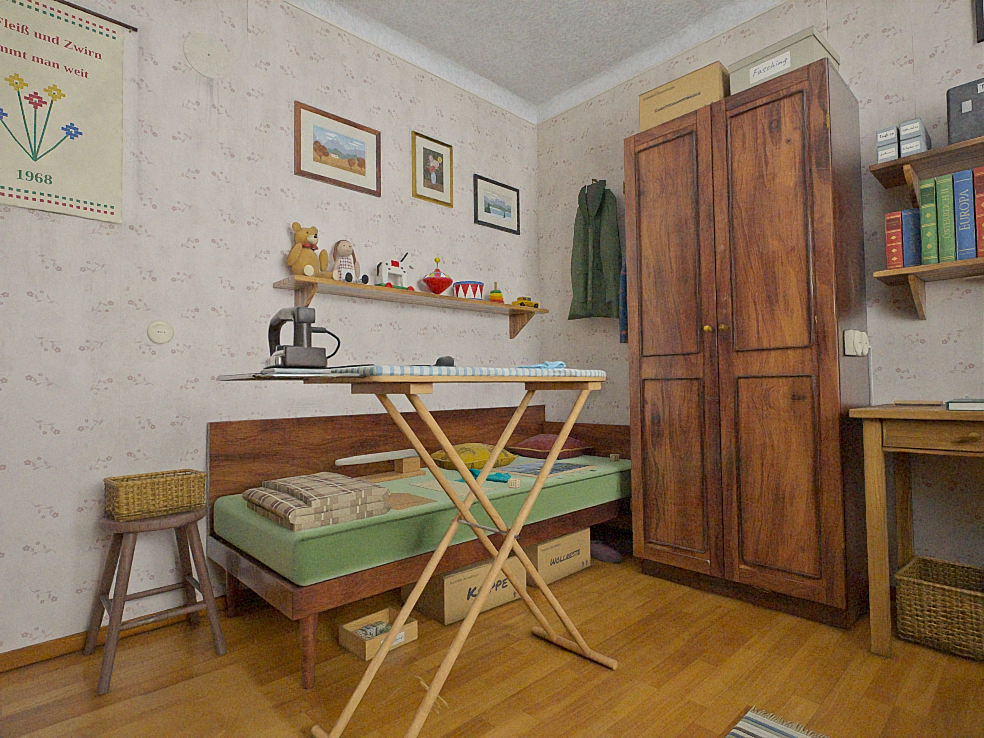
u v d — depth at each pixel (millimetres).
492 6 2416
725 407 2023
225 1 2097
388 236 2582
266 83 2198
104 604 1613
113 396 1802
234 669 1578
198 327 1990
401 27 2548
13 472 1622
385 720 1325
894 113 2025
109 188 1807
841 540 1741
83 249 1760
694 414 2117
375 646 1639
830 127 1798
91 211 1772
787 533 1864
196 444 1972
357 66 2496
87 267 1765
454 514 1762
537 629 1756
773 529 1897
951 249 1719
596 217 2878
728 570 2007
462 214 2916
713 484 2053
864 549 1913
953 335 1892
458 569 1925
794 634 1746
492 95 3095
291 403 2223
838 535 1748
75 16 1758
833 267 1769
